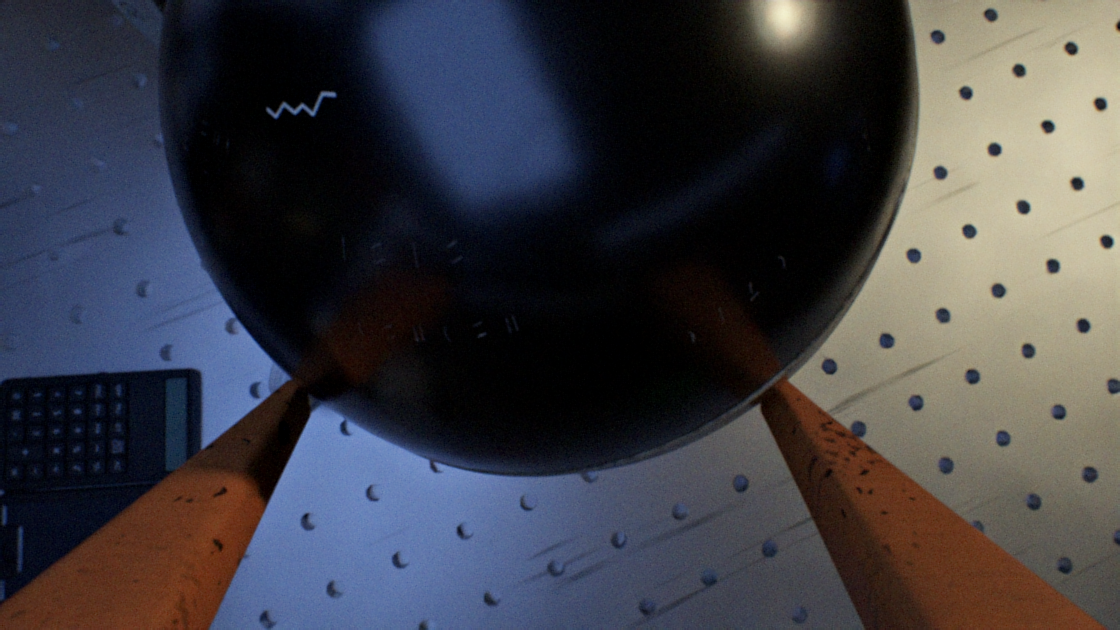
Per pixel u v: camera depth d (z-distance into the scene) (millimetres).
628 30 84
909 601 96
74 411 497
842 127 99
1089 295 550
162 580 97
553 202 88
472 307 95
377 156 88
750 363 112
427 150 87
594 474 528
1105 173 562
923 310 542
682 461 521
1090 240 555
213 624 493
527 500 524
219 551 107
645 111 86
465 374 102
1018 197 557
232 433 129
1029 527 527
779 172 94
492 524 509
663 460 520
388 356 103
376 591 500
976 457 531
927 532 107
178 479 117
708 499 518
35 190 534
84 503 492
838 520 114
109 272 518
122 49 537
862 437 529
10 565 483
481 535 508
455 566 505
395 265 93
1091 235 556
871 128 103
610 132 86
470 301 94
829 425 133
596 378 102
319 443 510
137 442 497
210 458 122
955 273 547
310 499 506
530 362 100
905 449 529
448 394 106
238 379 513
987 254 550
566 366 100
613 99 85
